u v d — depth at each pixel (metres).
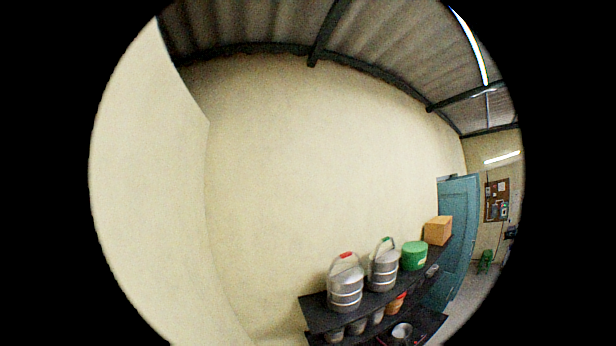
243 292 0.354
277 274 0.408
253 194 0.440
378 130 0.640
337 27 0.376
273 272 0.406
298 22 0.366
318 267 0.451
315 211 0.485
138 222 0.085
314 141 0.529
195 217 0.310
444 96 0.692
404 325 0.330
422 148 0.764
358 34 0.408
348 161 0.555
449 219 0.500
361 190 0.550
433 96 0.761
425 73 0.559
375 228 0.542
